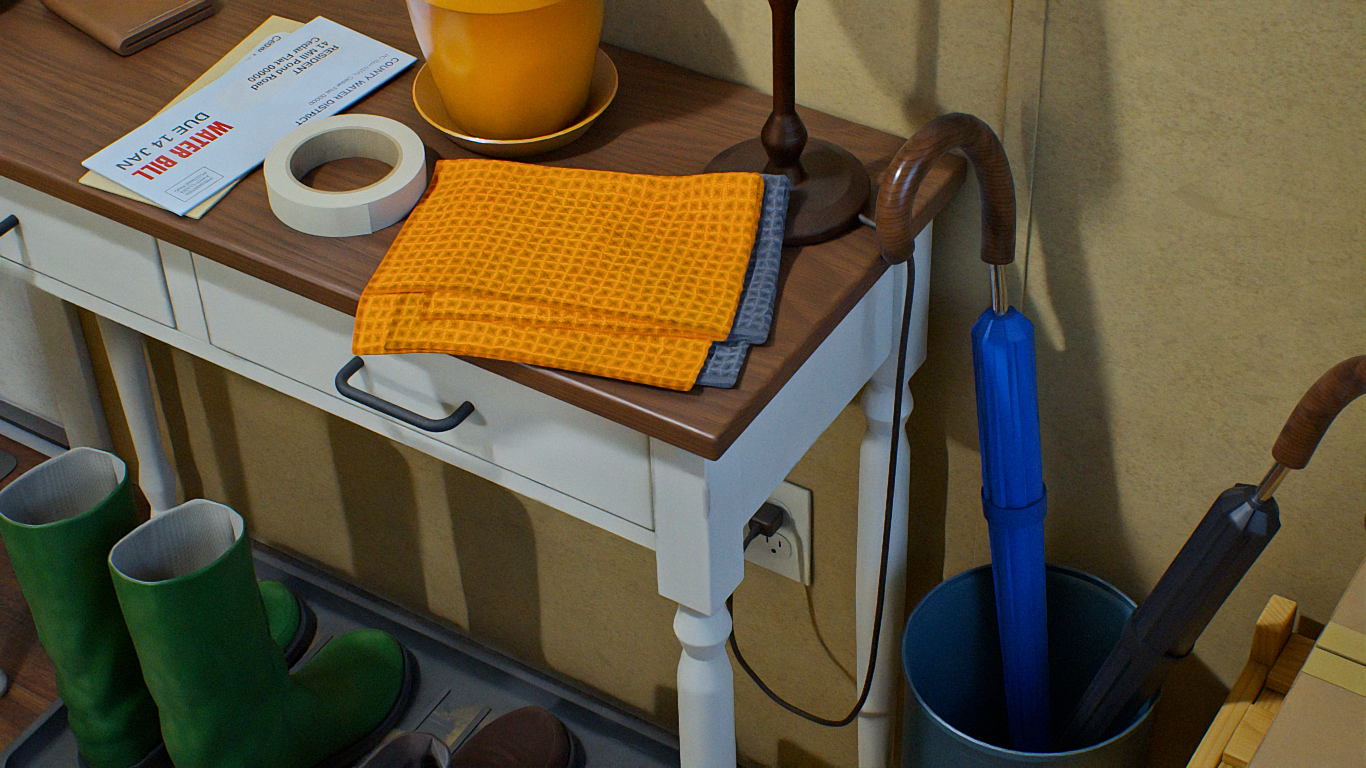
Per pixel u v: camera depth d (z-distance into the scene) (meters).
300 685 2.192
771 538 2.009
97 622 2.090
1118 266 1.628
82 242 1.734
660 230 1.553
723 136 1.665
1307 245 1.530
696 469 1.483
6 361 2.583
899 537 1.858
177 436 2.474
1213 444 1.677
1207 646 1.801
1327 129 1.470
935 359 1.781
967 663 1.855
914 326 1.718
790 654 2.103
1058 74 1.560
